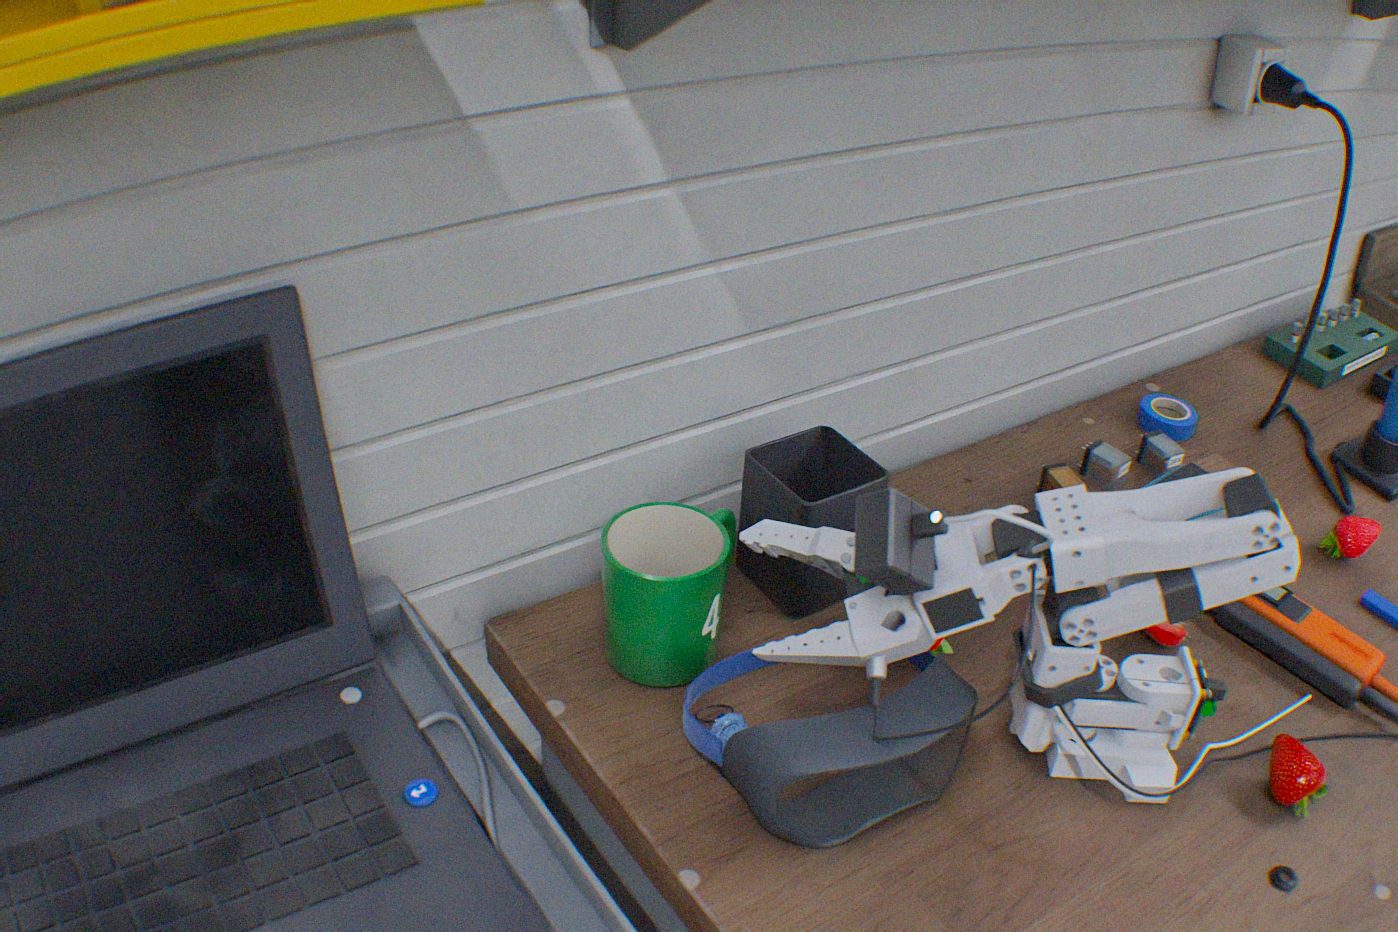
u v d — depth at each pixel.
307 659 0.656
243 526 0.617
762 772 0.657
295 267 0.631
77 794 0.579
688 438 0.863
